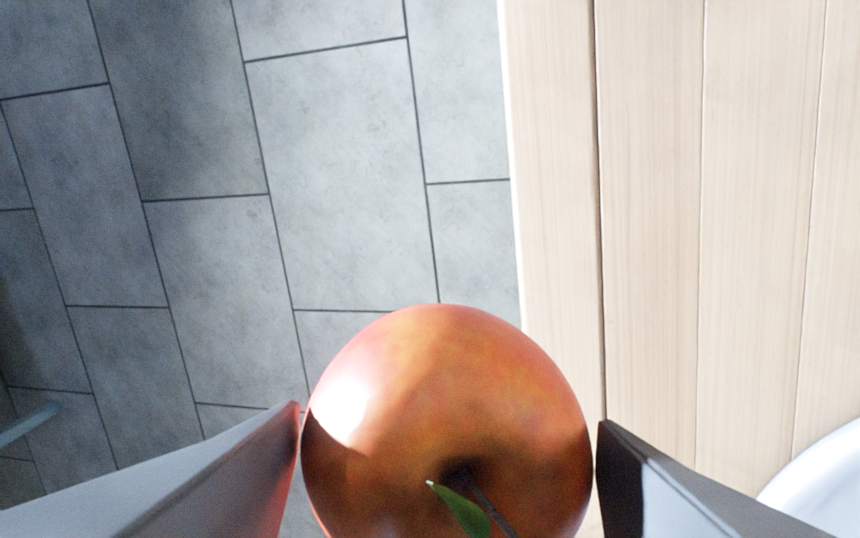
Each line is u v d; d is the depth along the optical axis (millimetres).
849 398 272
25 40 1519
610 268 290
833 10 229
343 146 1319
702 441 302
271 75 1322
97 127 1532
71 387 1906
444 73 1193
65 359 1872
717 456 302
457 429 101
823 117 241
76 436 1981
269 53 1306
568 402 112
